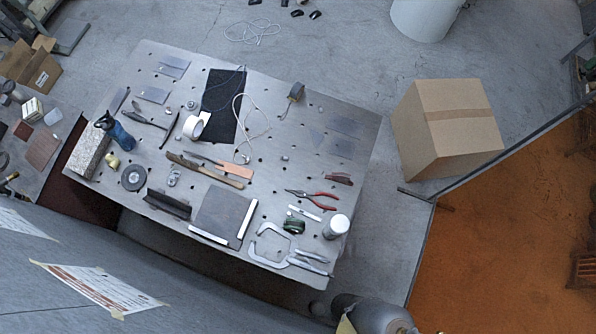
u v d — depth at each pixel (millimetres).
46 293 417
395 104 2425
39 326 308
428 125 1801
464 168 2083
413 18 2442
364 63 2534
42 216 1055
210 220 1216
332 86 2456
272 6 2706
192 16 2659
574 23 2919
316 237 1230
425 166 1903
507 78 2567
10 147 1296
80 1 2760
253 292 1982
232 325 872
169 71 1425
